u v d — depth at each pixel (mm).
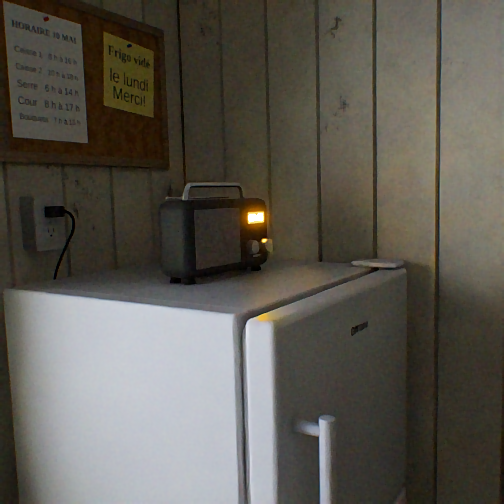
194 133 1509
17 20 1078
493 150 1099
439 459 1227
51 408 980
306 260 1359
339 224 1300
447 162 1150
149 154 1407
